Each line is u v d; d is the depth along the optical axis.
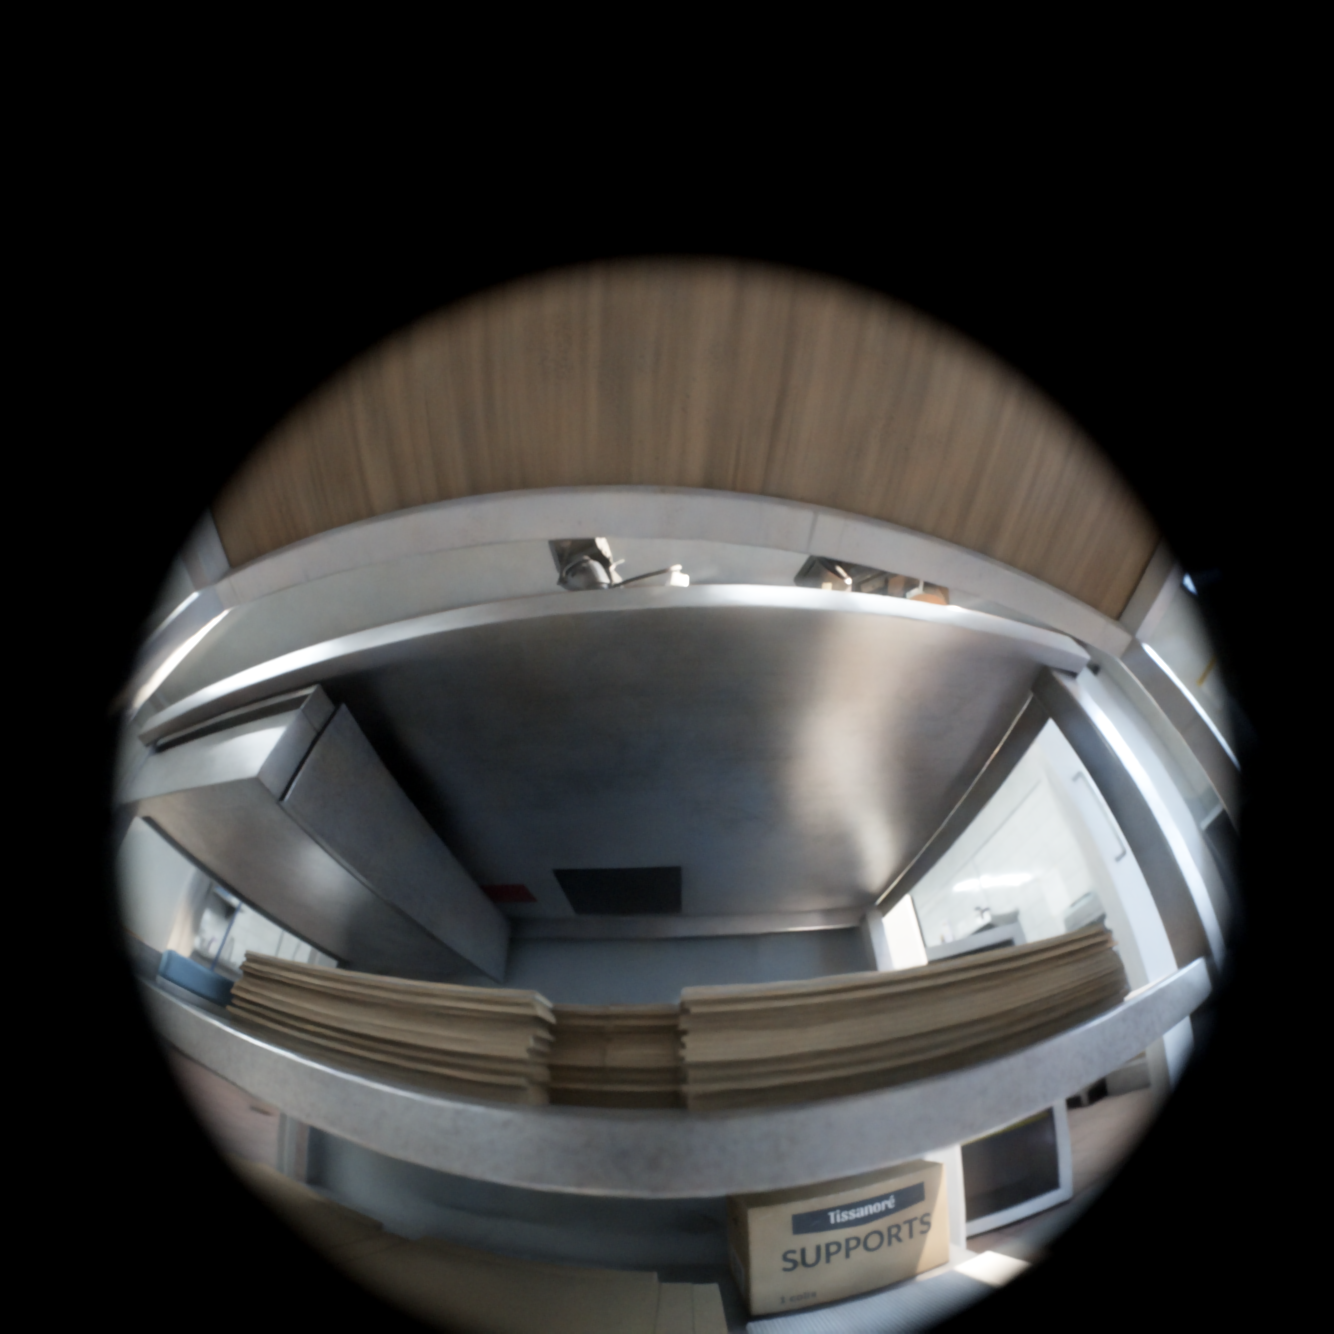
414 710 0.400
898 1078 0.159
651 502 0.204
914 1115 0.126
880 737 0.456
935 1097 0.129
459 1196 0.532
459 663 0.359
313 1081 0.127
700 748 0.470
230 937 2.538
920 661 0.367
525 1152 0.123
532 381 0.153
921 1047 0.164
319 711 0.308
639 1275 0.328
